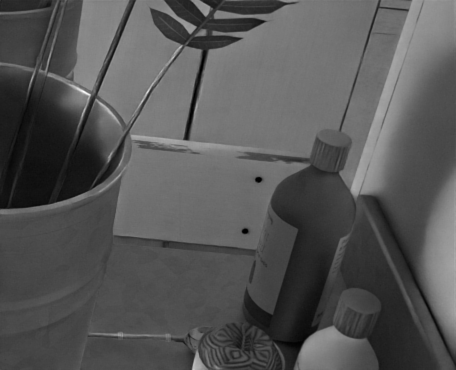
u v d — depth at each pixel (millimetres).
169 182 1049
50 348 526
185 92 1012
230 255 1014
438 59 860
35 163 607
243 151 1031
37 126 595
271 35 973
